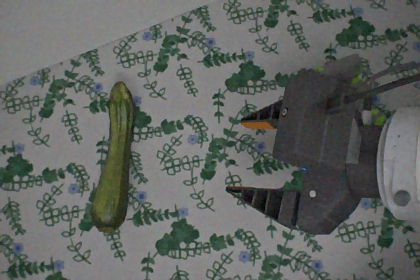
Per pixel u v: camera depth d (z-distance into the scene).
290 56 0.754
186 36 0.768
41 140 0.731
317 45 0.757
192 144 0.722
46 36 0.701
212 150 0.718
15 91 0.753
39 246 0.690
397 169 0.464
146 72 0.754
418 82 0.736
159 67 0.756
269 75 0.747
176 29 0.772
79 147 0.726
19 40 0.687
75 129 0.734
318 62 0.750
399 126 0.475
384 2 0.773
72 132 0.733
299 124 0.436
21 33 0.677
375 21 0.765
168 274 0.674
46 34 0.697
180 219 0.693
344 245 0.677
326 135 0.444
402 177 0.460
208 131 0.726
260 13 0.775
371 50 0.752
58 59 0.755
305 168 0.464
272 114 0.587
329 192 0.516
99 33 0.740
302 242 0.680
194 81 0.748
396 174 0.463
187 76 0.750
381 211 0.687
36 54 0.726
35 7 0.645
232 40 0.764
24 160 0.724
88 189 0.709
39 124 0.738
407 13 0.766
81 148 0.726
